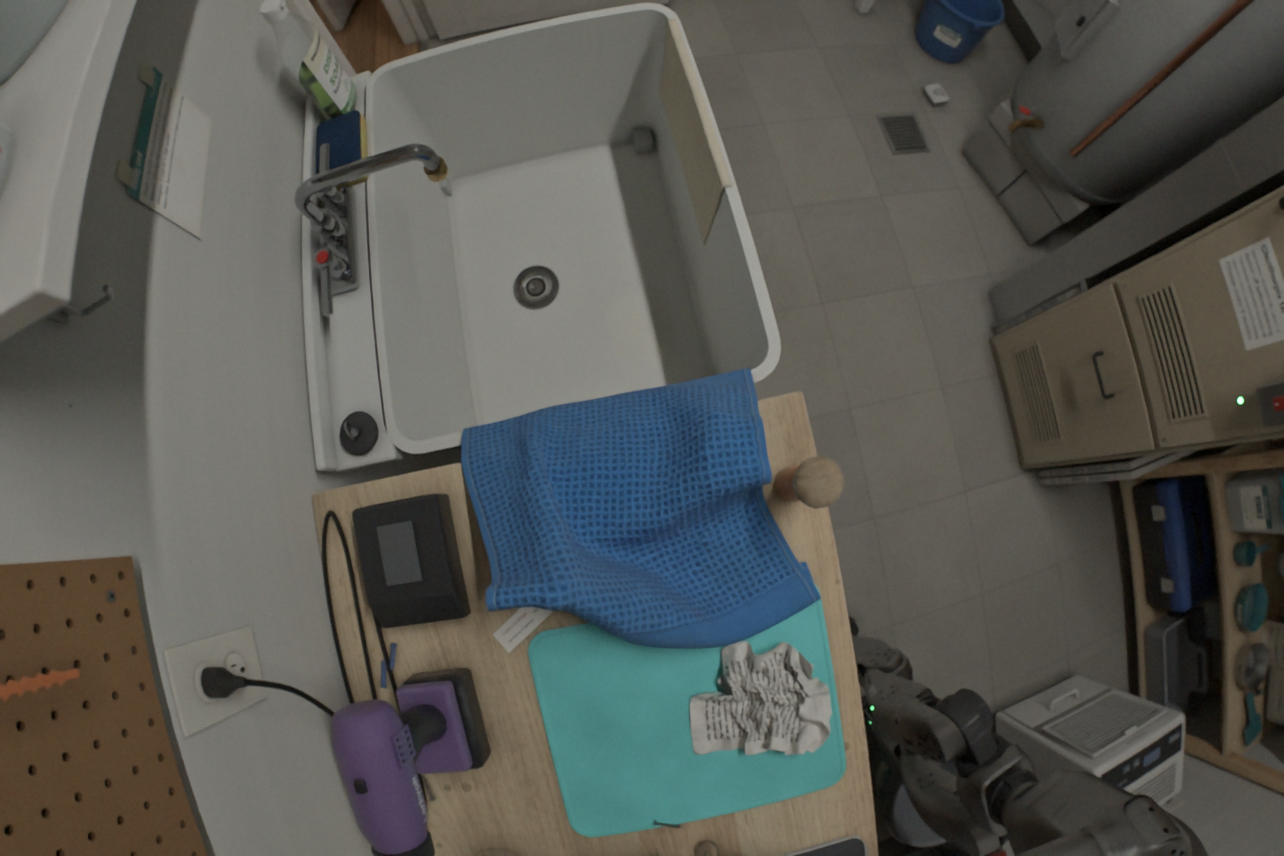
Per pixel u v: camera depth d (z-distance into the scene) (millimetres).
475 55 738
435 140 902
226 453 460
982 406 1468
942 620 1390
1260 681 832
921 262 1532
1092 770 871
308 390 615
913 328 1506
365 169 535
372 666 564
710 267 829
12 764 158
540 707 551
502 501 548
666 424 581
